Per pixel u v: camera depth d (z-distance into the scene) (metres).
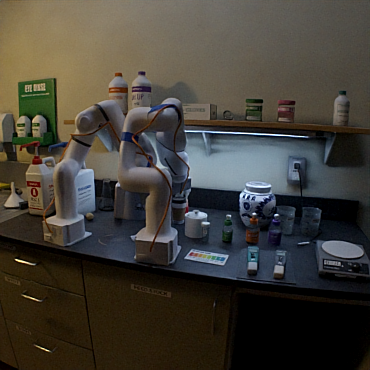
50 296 1.082
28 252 1.066
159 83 1.441
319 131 1.074
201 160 1.462
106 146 1.529
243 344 1.574
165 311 0.937
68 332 1.100
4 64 1.695
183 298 0.906
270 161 1.368
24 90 1.667
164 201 0.910
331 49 1.186
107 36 1.465
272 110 1.318
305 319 1.447
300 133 1.096
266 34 1.252
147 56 1.429
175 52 1.386
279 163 1.358
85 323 1.058
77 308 1.052
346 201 1.282
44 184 1.266
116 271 0.958
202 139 1.439
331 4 1.141
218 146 1.424
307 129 1.074
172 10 1.345
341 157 1.270
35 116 1.679
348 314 1.131
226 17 1.284
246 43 1.286
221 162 1.436
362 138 1.225
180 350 0.956
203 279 0.850
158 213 0.912
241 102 1.350
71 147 1.116
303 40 1.212
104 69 1.508
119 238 1.095
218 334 0.899
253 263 0.867
